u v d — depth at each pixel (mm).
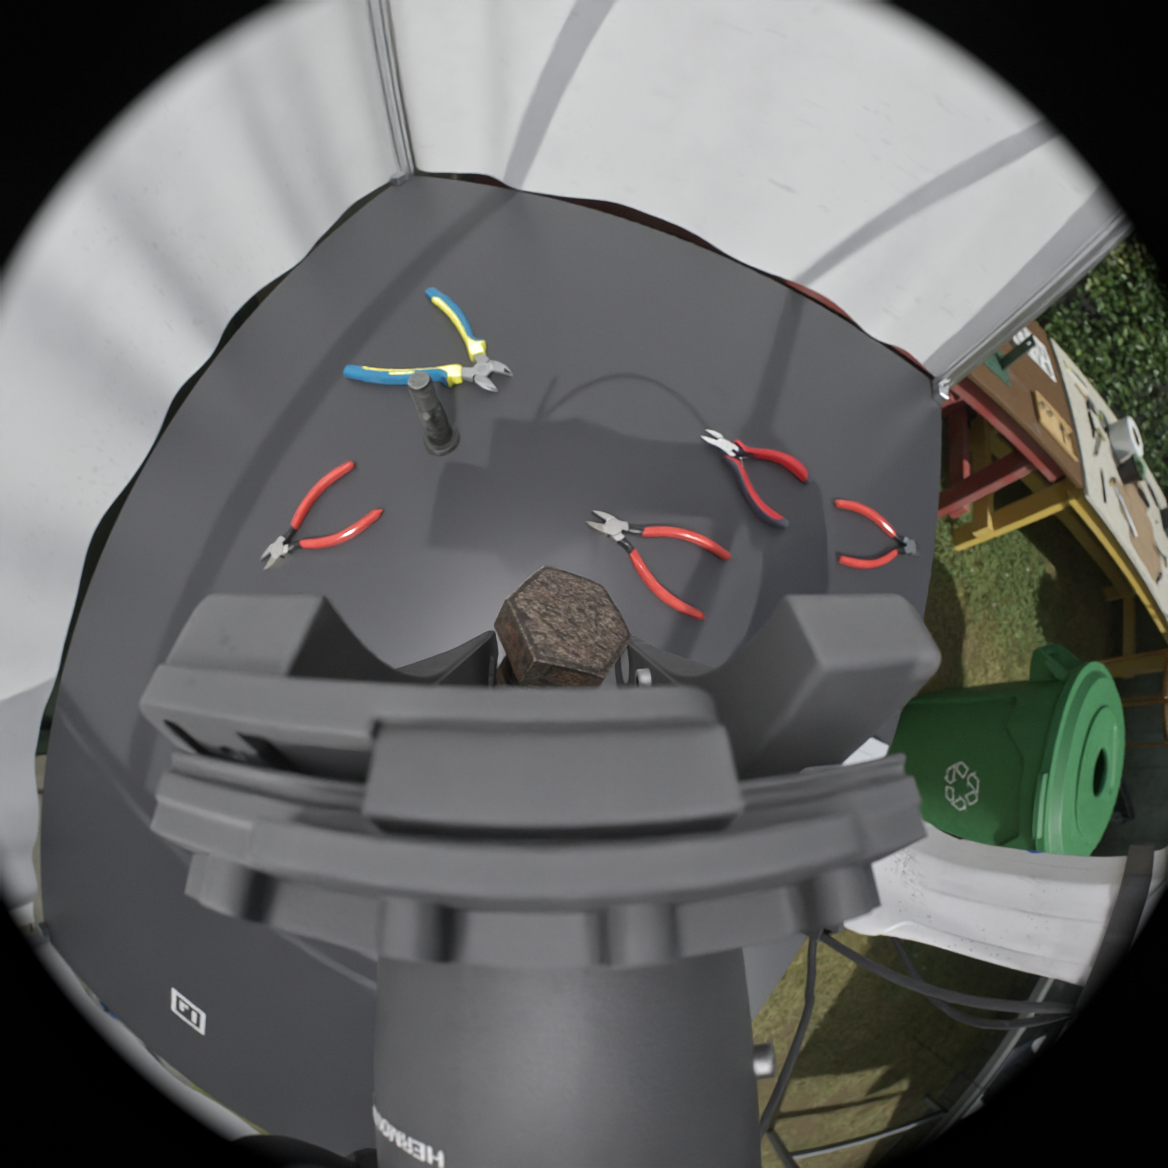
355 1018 269
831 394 450
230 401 392
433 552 374
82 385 240
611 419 415
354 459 387
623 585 381
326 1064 244
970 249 291
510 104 357
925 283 367
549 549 383
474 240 462
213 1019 234
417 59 294
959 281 342
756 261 480
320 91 271
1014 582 1431
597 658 123
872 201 327
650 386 427
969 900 119
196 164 214
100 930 230
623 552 387
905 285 388
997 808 723
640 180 451
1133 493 789
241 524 365
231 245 341
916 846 167
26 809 228
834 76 199
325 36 197
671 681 88
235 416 388
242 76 165
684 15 198
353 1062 251
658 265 472
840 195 339
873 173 291
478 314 433
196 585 348
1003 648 1369
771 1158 778
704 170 397
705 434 420
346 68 264
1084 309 720
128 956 231
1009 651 1397
